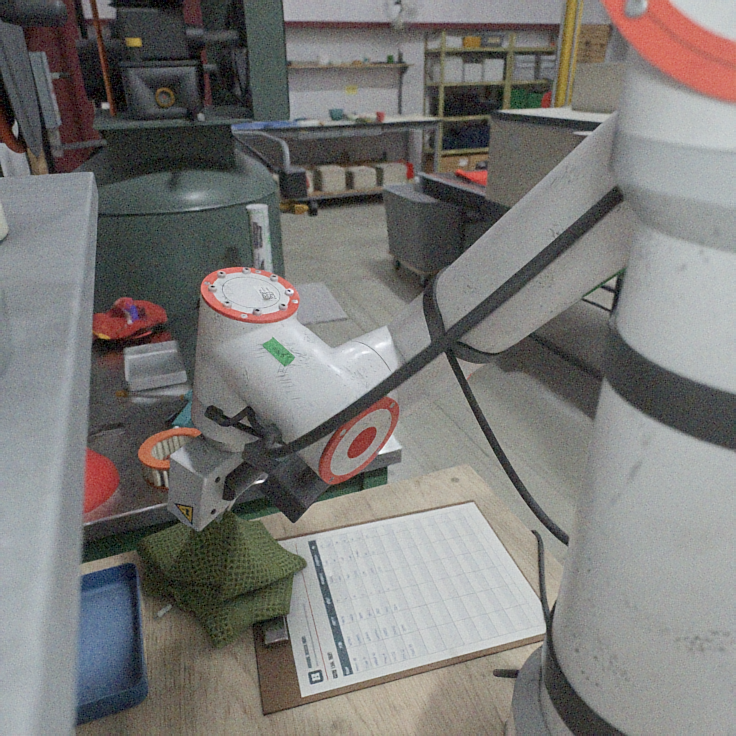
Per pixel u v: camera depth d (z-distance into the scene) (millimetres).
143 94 1407
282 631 629
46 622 106
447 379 471
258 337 457
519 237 366
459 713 559
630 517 205
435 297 434
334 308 1475
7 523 126
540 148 2627
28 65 814
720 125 139
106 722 556
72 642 121
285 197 1805
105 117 1548
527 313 391
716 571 190
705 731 222
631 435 198
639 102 161
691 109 144
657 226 171
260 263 1474
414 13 6563
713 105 139
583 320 3732
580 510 240
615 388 201
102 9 5834
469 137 7361
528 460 2423
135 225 1473
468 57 7370
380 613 658
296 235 5713
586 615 238
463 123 7707
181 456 539
